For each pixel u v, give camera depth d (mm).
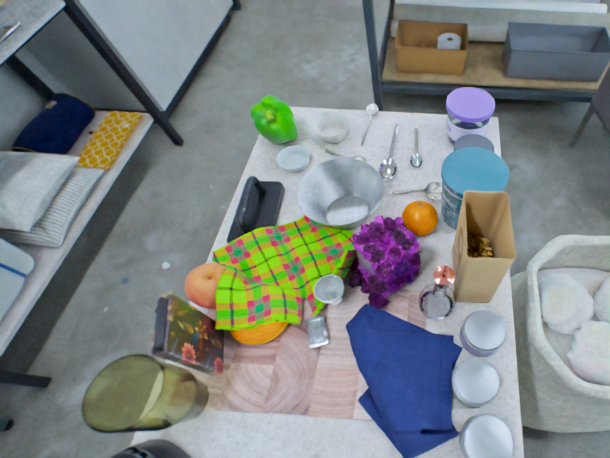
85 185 1503
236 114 2113
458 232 560
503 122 2116
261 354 547
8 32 1116
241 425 498
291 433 494
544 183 1881
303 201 623
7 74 1612
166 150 1956
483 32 2050
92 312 1483
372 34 1674
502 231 524
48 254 1393
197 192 1812
